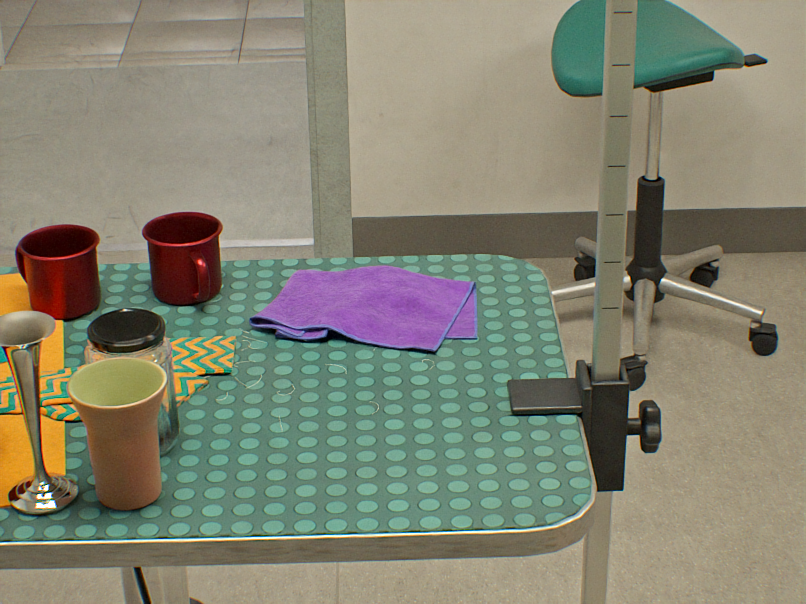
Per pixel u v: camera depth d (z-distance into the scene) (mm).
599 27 3225
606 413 1691
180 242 1942
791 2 3515
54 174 4238
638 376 3251
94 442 1513
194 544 1511
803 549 2802
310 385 1740
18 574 2775
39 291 1854
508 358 1783
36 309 1871
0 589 2739
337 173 3664
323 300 1868
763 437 3111
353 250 3754
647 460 3051
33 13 5395
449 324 1842
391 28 3520
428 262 1984
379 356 1791
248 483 1583
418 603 2697
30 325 1504
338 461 1614
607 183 1583
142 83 4800
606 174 1579
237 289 1931
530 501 1550
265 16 5311
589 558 1787
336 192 3686
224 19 5293
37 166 4285
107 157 4327
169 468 1607
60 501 1545
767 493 2950
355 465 1608
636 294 3370
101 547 1510
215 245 1887
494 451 1625
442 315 1858
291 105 4625
